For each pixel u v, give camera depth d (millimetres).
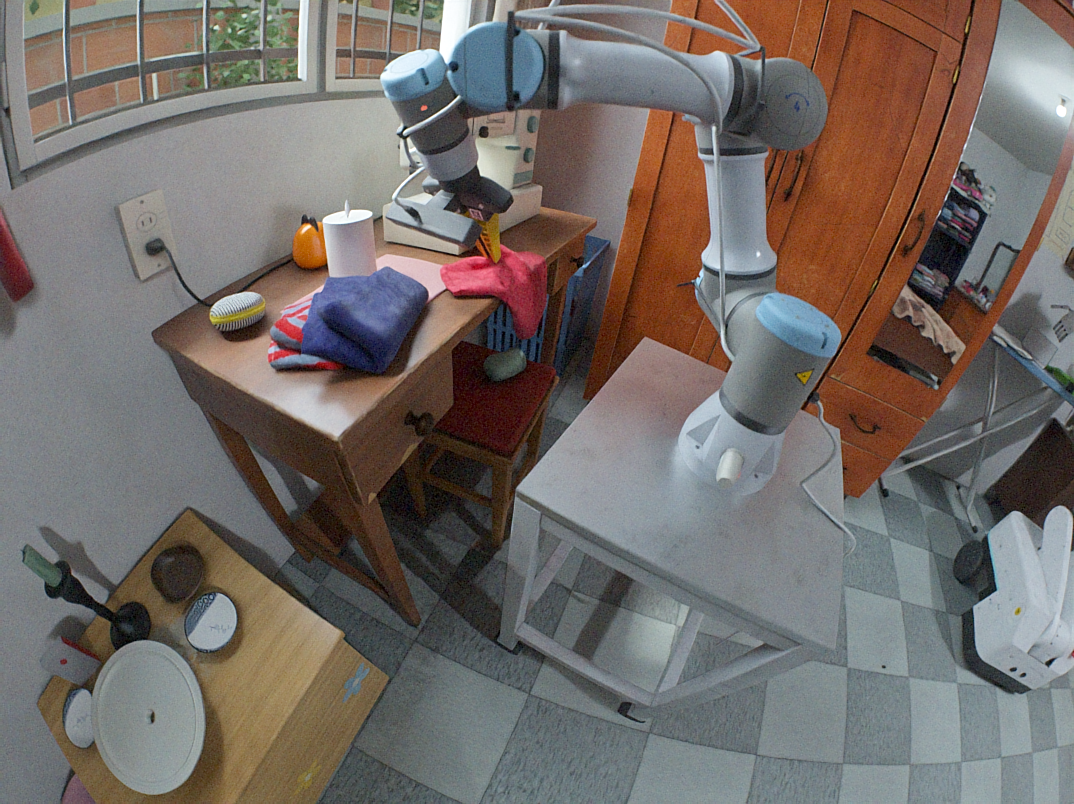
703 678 484
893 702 728
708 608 348
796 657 320
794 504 420
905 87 494
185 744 255
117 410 389
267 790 328
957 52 357
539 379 897
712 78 202
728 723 738
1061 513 664
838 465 482
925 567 1102
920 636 885
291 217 609
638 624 933
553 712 748
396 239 669
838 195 740
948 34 341
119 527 414
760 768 642
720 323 409
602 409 500
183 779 216
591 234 1595
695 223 939
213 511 633
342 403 359
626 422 488
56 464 290
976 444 1357
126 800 167
